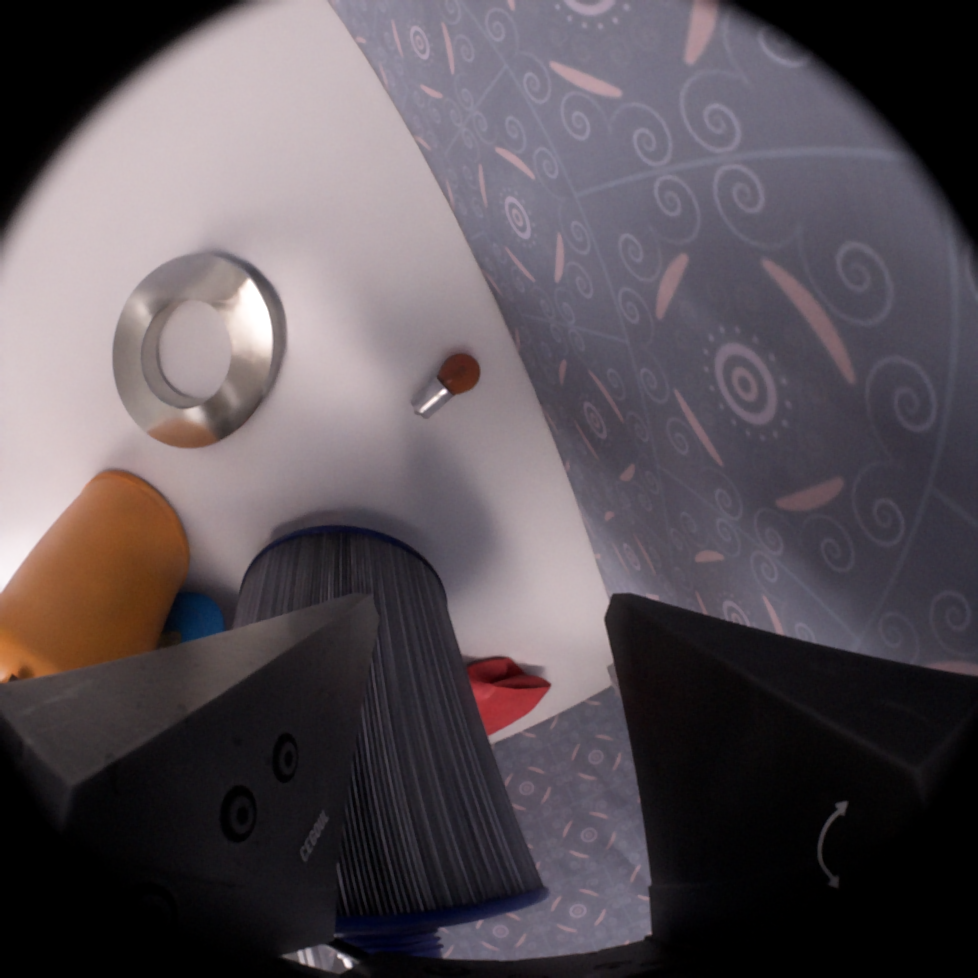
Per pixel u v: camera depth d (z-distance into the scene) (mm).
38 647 74
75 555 123
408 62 95
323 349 208
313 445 234
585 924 225
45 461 163
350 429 236
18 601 77
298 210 164
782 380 60
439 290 210
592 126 60
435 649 189
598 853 301
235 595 267
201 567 248
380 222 182
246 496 235
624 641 86
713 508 112
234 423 193
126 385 158
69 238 103
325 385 219
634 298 96
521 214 123
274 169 146
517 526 304
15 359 117
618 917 219
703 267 64
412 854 85
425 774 117
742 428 81
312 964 185
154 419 174
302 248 176
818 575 70
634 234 78
